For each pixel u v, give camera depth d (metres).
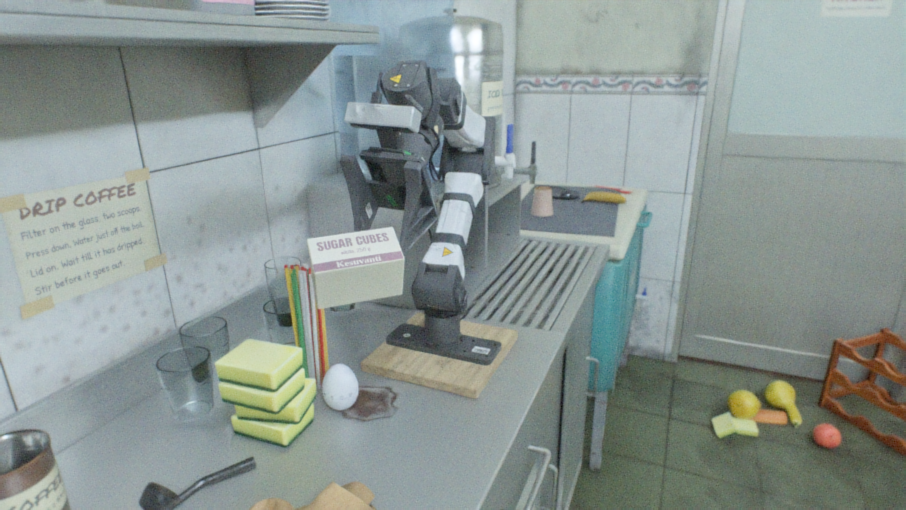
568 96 2.393
